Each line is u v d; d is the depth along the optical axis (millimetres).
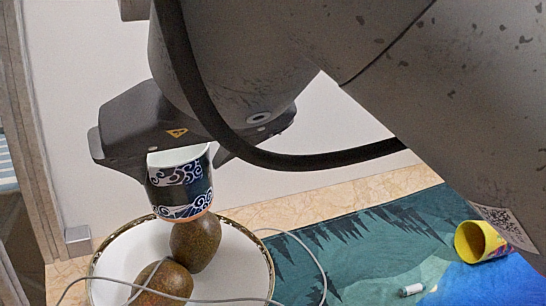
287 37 97
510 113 70
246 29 98
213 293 504
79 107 458
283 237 636
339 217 703
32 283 879
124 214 579
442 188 843
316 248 620
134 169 272
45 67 410
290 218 686
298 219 686
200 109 120
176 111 186
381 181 841
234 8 92
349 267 587
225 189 658
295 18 84
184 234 465
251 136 278
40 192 447
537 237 90
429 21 67
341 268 583
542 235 88
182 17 101
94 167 512
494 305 532
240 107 142
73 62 425
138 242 504
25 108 387
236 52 109
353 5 72
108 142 200
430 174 899
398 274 583
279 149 672
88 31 416
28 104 387
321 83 639
